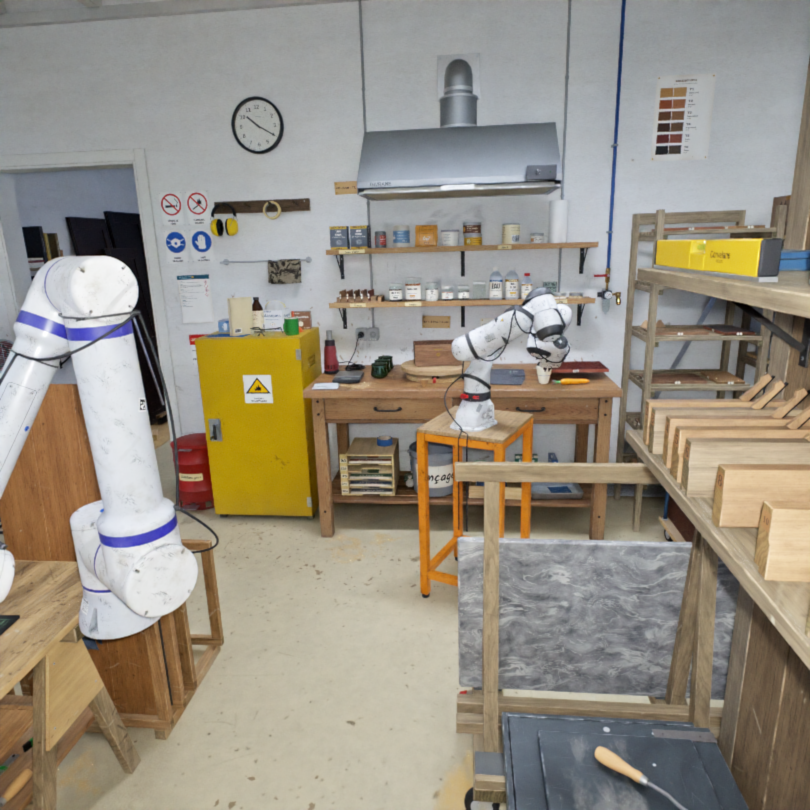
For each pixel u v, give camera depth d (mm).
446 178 2940
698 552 1641
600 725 1378
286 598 2791
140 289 5735
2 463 1175
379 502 3343
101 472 1206
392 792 1788
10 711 1755
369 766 1879
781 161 3208
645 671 1853
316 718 2077
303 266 3626
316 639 2494
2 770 1563
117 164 3574
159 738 2005
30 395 1192
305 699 2165
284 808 1747
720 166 3245
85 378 1147
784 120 3157
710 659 1613
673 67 3147
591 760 1258
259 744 1975
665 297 3452
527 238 3447
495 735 1708
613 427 3683
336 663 2347
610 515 3526
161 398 5661
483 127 3126
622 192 3331
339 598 2779
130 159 3554
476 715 1800
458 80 3106
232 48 3349
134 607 1232
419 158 3041
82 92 3497
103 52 3427
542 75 3221
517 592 1783
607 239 3403
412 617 2621
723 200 3287
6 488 1934
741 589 1301
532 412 3053
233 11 3300
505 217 3430
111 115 3513
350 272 3605
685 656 1765
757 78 3120
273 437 3431
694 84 3155
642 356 3553
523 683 1923
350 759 1907
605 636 1815
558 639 1838
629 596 1748
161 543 1257
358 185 2992
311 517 3588
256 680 2268
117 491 1211
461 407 2557
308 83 3355
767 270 716
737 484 773
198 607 2742
